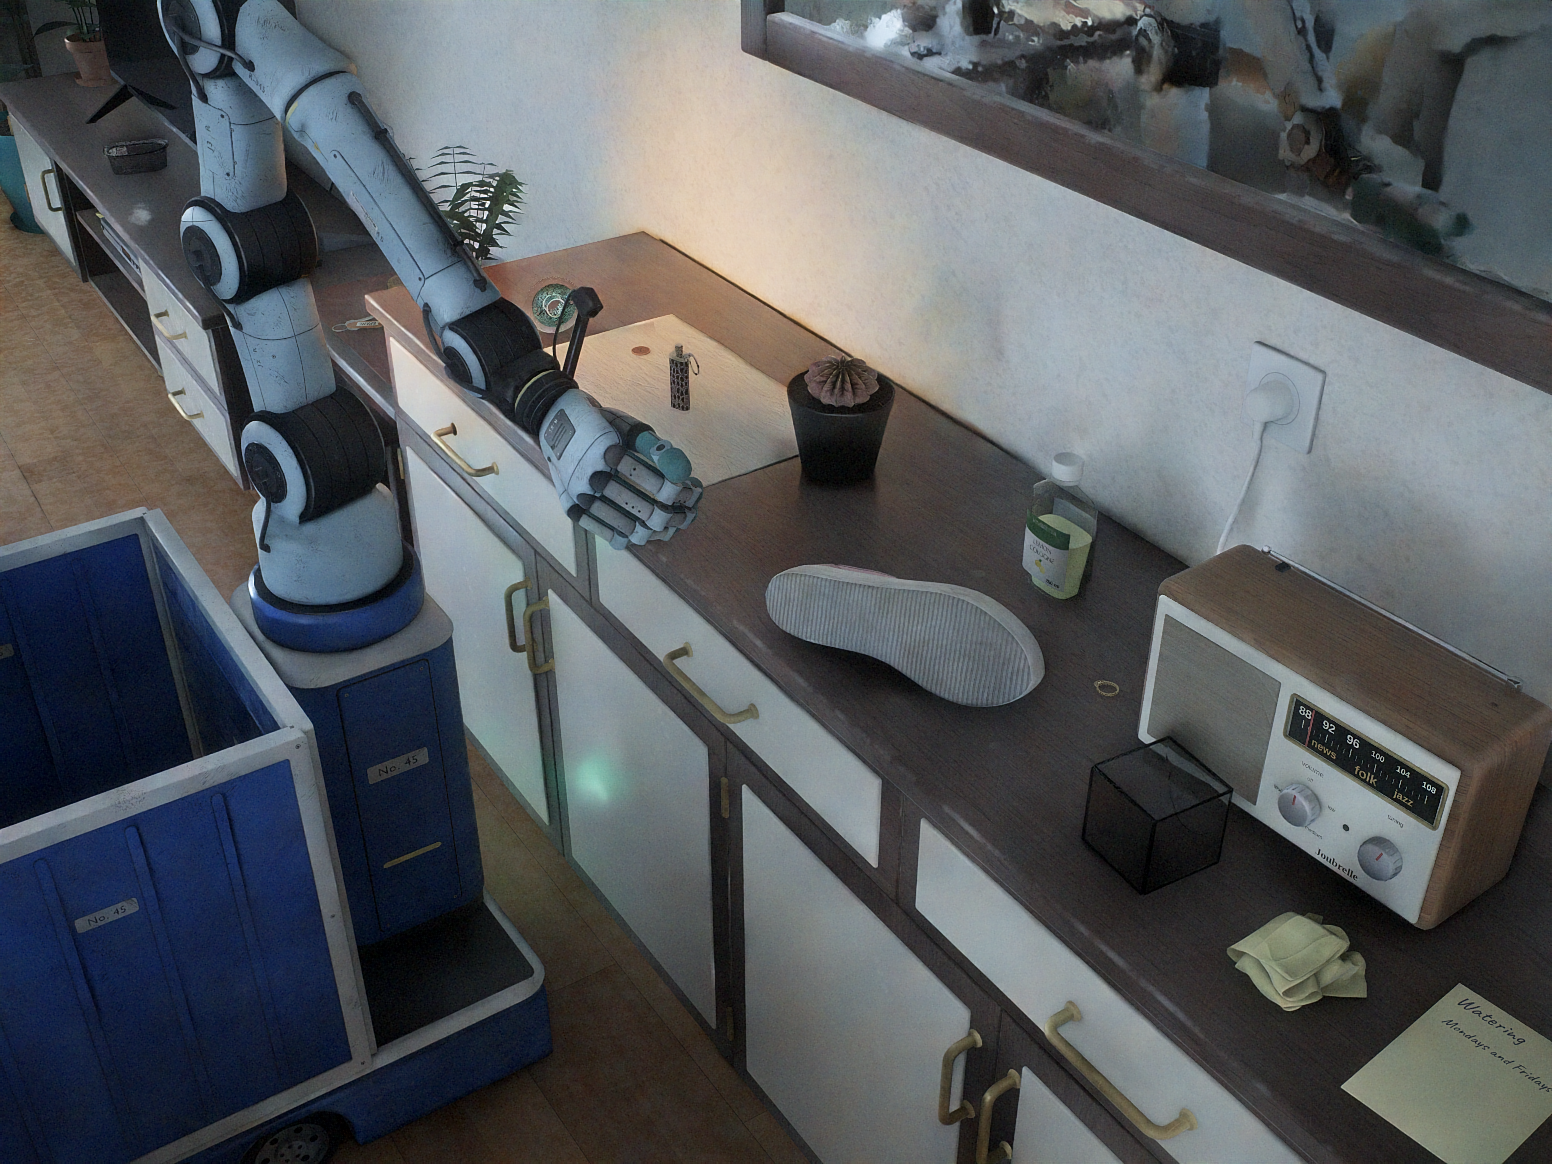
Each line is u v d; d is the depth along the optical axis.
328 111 1.517
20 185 4.632
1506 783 1.171
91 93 4.191
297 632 1.865
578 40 2.502
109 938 1.652
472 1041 2.034
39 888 1.580
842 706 1.469
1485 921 1.243
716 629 1.662
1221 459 1.619
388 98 3.266
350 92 1.525
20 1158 1.714
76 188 3.979
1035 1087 1.394
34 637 2.036
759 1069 1.920
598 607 1.916
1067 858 1.302
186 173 3.667
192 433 3.686
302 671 1.850
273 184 1.686
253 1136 1.898
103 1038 1.701
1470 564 1.404
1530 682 1.389
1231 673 1.282
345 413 1.814
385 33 3.173
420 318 2.184
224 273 1.698
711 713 1.736
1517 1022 1.157
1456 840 1.167
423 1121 2.098
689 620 1.701
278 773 1.679
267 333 1.740
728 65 2.164
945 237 1.884
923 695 1.483
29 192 4.379
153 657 2.144
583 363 2.060
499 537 2.134
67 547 2.004
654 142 2.397
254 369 1.776
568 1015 2.249
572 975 2.311
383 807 1.974
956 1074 1.508
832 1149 1.808
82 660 2.088
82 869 1.598
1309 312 1.470
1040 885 1.276
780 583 1.526
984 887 1.365
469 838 2.087
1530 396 1.306
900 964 1.535
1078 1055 1.262
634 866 2.070
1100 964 1.230
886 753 1.414
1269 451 1.562
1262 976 1.177
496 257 2.703
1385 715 1.179
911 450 1.875
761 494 1.789
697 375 2.032
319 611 1.860
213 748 2.158
